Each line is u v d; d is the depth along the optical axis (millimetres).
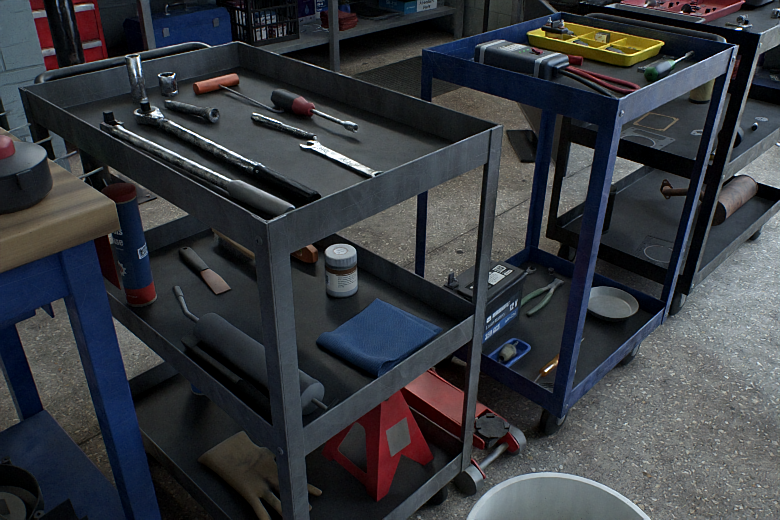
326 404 1109
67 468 1334
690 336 2041
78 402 1773
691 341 2021
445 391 1639
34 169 821
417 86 3986
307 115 1217
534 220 2088
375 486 1368
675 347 1997
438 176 1004
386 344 1232
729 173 1865
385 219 2628
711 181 1833
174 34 3556
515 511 1142
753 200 2527
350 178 1019
